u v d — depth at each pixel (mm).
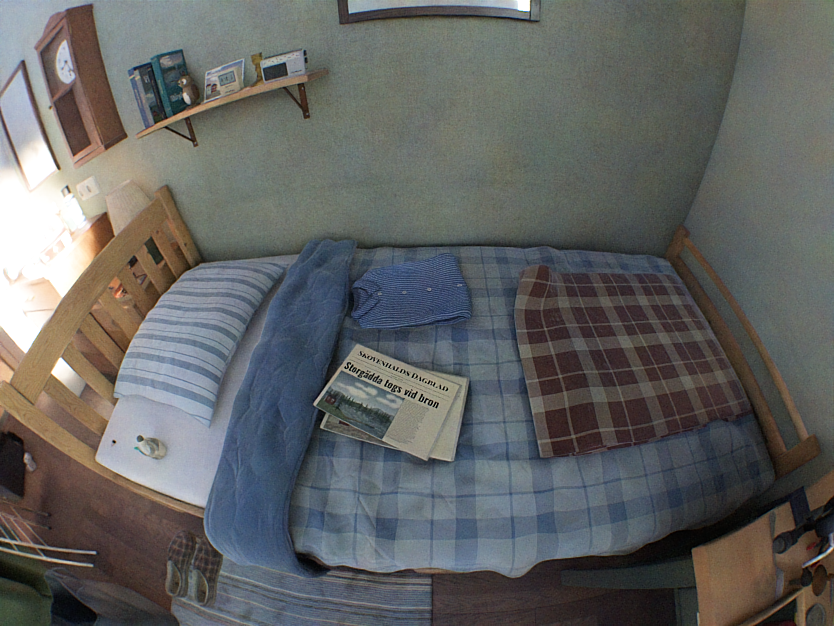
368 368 700
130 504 878
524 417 635
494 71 689
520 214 1029
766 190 540
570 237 1083
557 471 544
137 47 490
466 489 544
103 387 643
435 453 576
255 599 728
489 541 472
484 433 623
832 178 294
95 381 613
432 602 766
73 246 760
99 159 746
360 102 764
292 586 777
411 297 844
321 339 753
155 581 685
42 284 668
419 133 837
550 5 527
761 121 480
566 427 588
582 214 1008
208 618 641
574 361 693
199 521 894
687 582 288
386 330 819
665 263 978
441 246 1063
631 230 1033
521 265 970
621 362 691
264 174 917
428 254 1021
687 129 708
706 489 469
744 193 635
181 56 549
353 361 712
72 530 696
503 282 916
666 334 746
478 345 775
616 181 898
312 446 612
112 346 693
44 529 625
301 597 756
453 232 1096
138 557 731
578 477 541
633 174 869
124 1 345
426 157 894
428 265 909
